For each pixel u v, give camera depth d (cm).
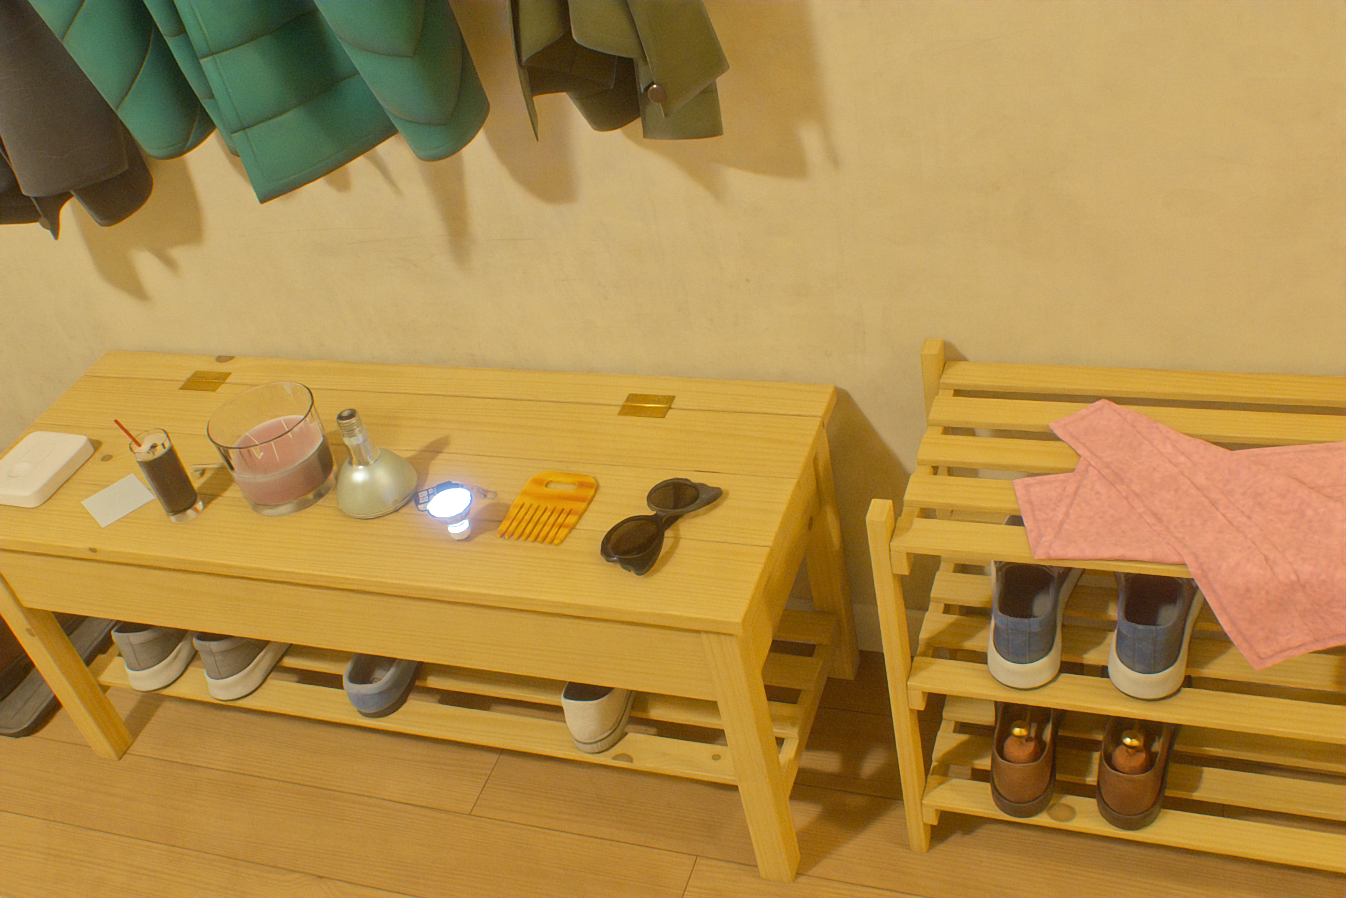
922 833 163.2
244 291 187.3
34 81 156.3
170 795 195.4
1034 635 139.7
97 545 165.8
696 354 168.8
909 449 167.6
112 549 164.7
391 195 168.3
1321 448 133.8
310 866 181.2
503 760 189.0
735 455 156.3
